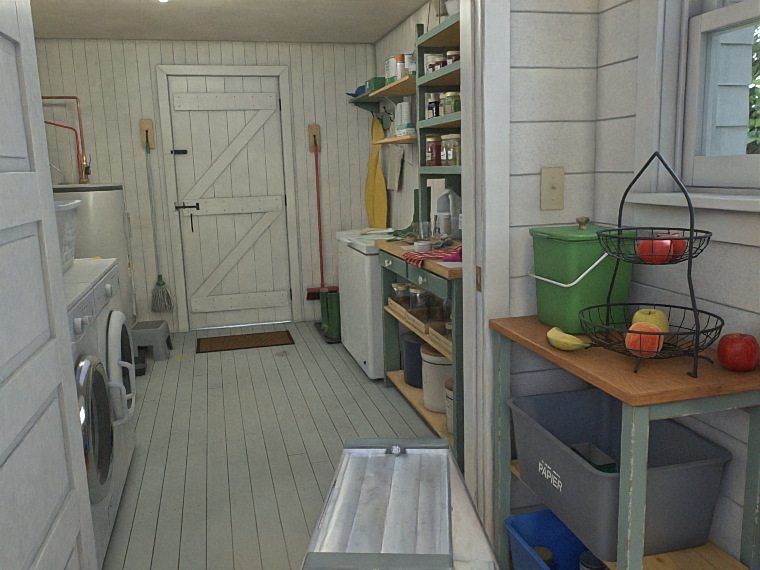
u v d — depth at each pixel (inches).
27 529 47.54
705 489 54.57
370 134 221.38
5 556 43.09
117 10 162.69
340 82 216.07
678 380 49.42
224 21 178.24
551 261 64.49
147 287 211.51
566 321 63.30
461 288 105.79
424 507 41.97
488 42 66.98
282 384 160.39
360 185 223.45
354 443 50.24
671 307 58.85
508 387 70.72
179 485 110.23
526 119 70.17
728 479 56.88
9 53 51.75
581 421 71.12
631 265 63.04
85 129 199.42
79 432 62.81
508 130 69.09
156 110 203.50
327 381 162.08
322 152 218.37
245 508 102.04
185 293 214.76
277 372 170.02
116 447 104.07
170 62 202.27
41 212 55.67
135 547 92.31
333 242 224.32
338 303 195.18
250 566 87.04
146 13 166.65
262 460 118.71
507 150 69.43
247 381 163.54
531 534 72.05
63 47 194.32
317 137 216.44
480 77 68.12
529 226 72.43
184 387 160.47
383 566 34.73
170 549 91.56
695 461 53.66
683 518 54.80
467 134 71.52
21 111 53.71
